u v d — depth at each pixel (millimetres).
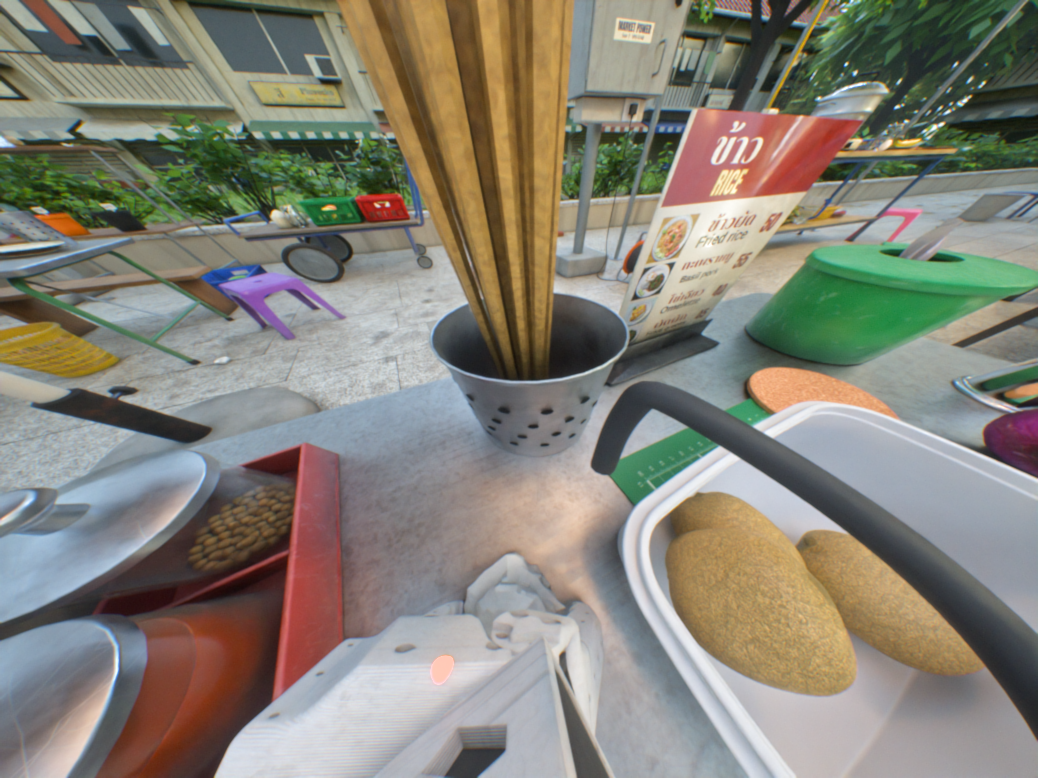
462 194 58
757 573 76
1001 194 2748
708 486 157
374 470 176
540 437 141
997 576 110
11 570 75
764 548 83
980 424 191
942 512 123
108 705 58
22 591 73
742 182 137
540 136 51
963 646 83
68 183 1303
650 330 235
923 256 201
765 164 134
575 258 1656
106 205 1376
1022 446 150
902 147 1606
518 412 110
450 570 130
